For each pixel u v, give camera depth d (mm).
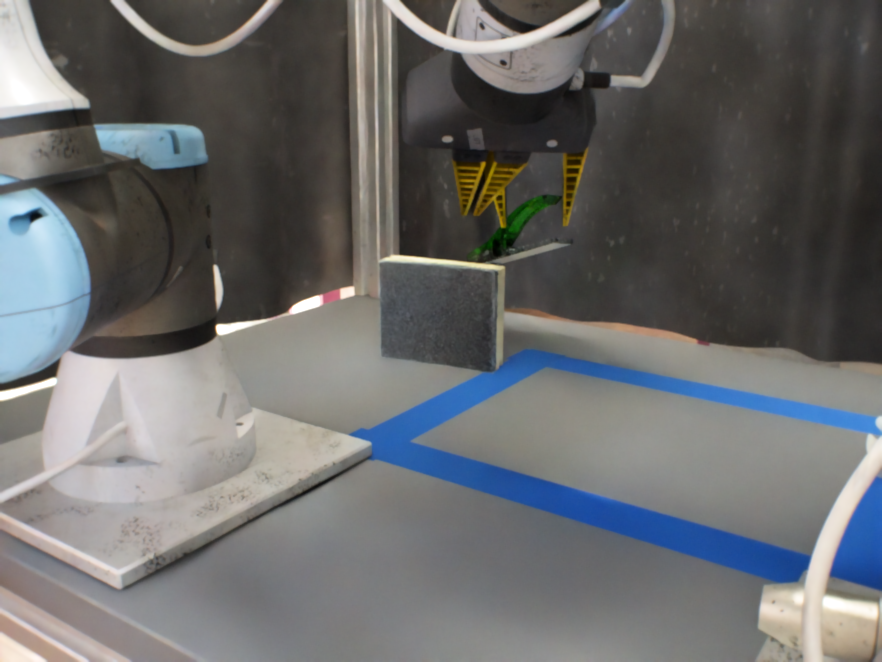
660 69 831
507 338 864
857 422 656
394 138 989
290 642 396
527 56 387
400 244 1061
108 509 493
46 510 491
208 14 822
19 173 359
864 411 678
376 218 990
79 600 433
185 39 816
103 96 736
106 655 470
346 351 820
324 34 966
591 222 897
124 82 748
